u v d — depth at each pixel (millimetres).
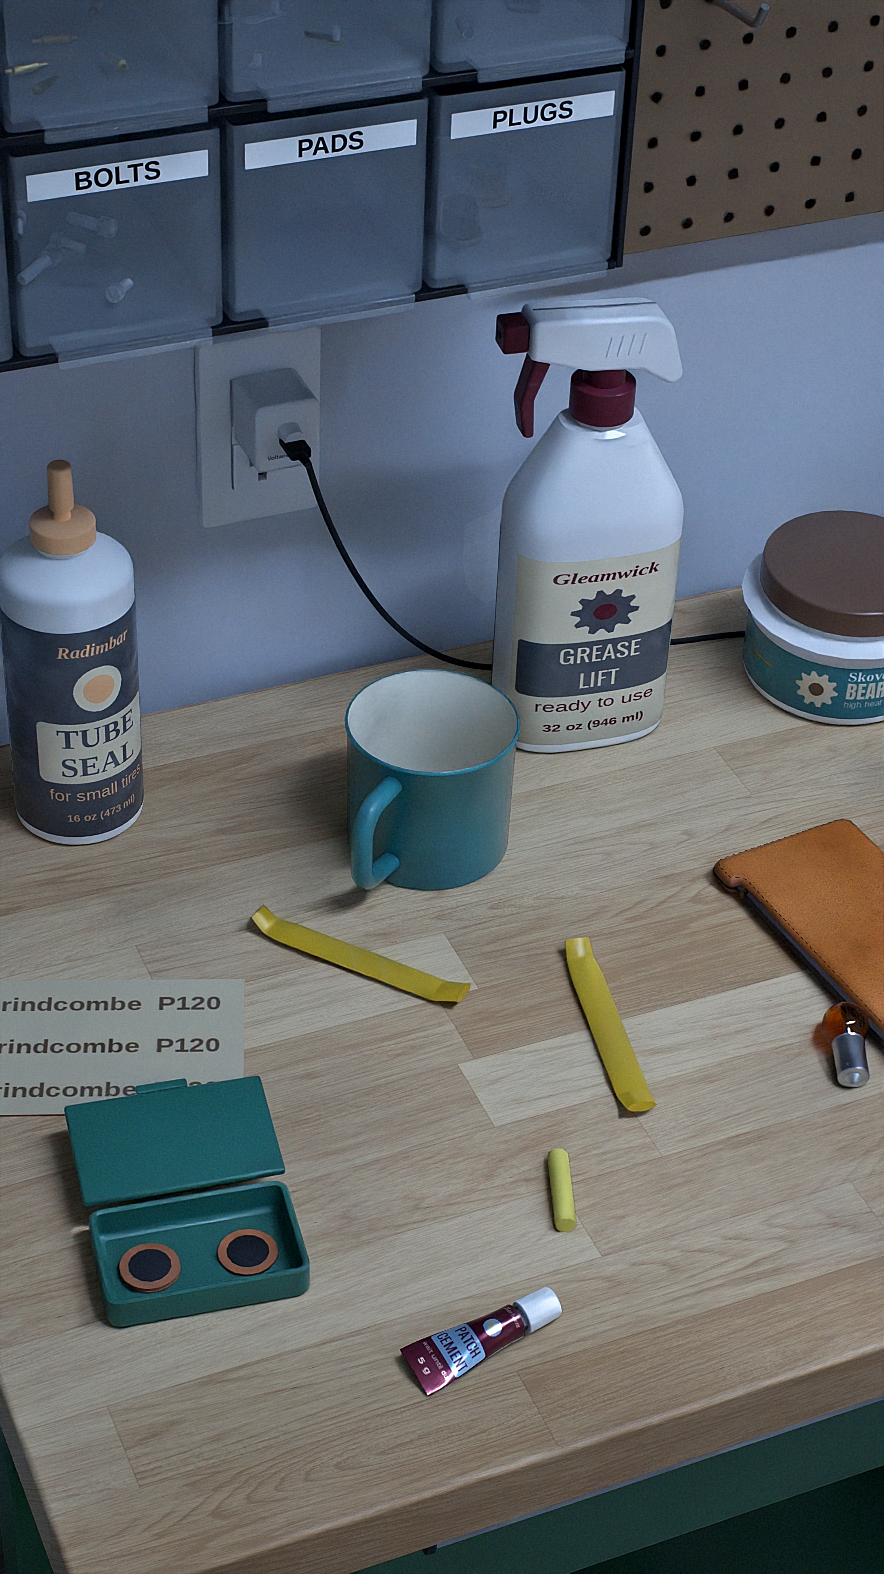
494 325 1472
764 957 1366
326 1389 1139
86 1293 1176
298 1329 1164
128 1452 1110
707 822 1450
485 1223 1217
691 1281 1194
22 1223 1207
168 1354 1151
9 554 1342
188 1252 1193
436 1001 1331
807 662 1497
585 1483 1140
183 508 1463
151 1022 1310
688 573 1639
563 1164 1235
